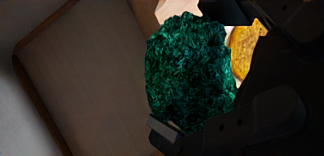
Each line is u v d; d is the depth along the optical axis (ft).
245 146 0.360
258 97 0.337
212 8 0.579
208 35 0.555
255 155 0.339
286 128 0.307
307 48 0.324
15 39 3.208
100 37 3.656
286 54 0.365
